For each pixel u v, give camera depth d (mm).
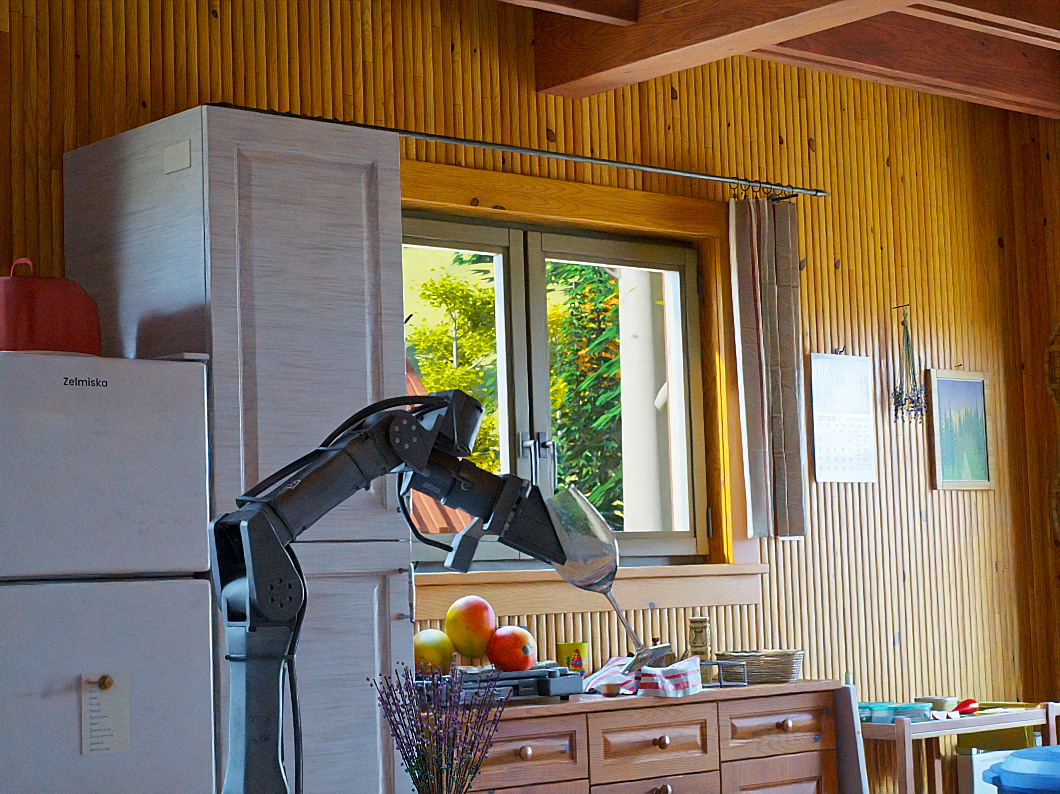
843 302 6380
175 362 4097
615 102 5810
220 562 2350
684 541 5893
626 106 5833
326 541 4362
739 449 5989
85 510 3937
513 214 5521
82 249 4575
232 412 4199
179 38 4883
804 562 6160
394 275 4500
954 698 6279
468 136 5442
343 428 2447
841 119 6449
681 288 5984
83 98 4702
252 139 4287
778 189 6069
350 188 4443
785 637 6078
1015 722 6000
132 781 3954
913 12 5318
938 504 6605
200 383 4128
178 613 4051
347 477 2399
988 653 6700
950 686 6559
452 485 2496
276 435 4265
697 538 5929
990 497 6777
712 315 6014
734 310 5917
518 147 5409
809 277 6282
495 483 2503
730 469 5957
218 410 4177
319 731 4273
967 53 6172
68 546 3907
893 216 6573
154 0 4847
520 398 5536
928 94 6742
